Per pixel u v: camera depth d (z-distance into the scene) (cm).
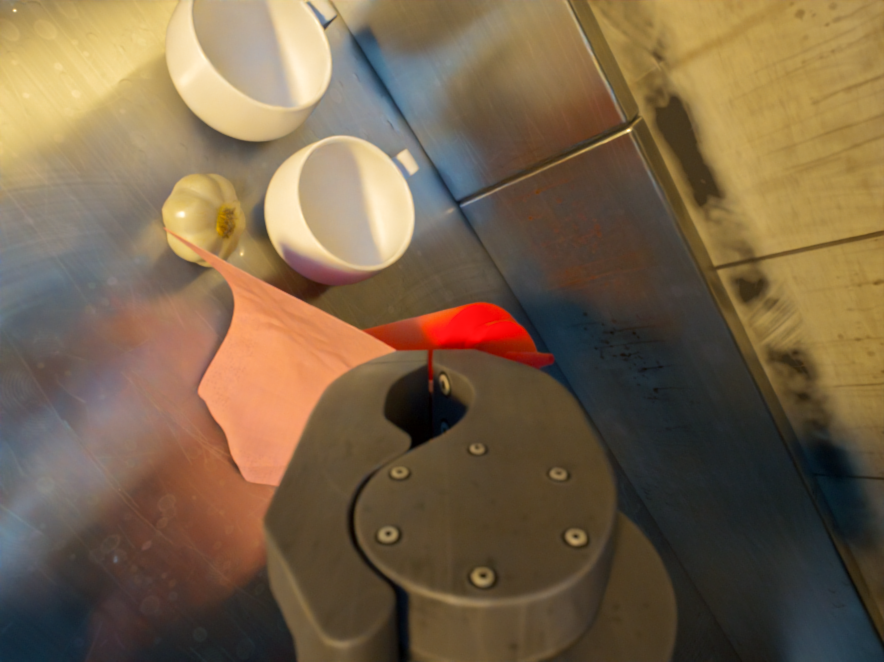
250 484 32.5
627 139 34.3
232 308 33.3
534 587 7.8
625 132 34.1
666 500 53.9
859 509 44.0
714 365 40.9
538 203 41.1
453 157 43.0
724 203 35.4
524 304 48.5
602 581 8.9
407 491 9.9
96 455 28.0
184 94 30.4
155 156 31.7
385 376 15.0
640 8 31.4
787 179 32.6
